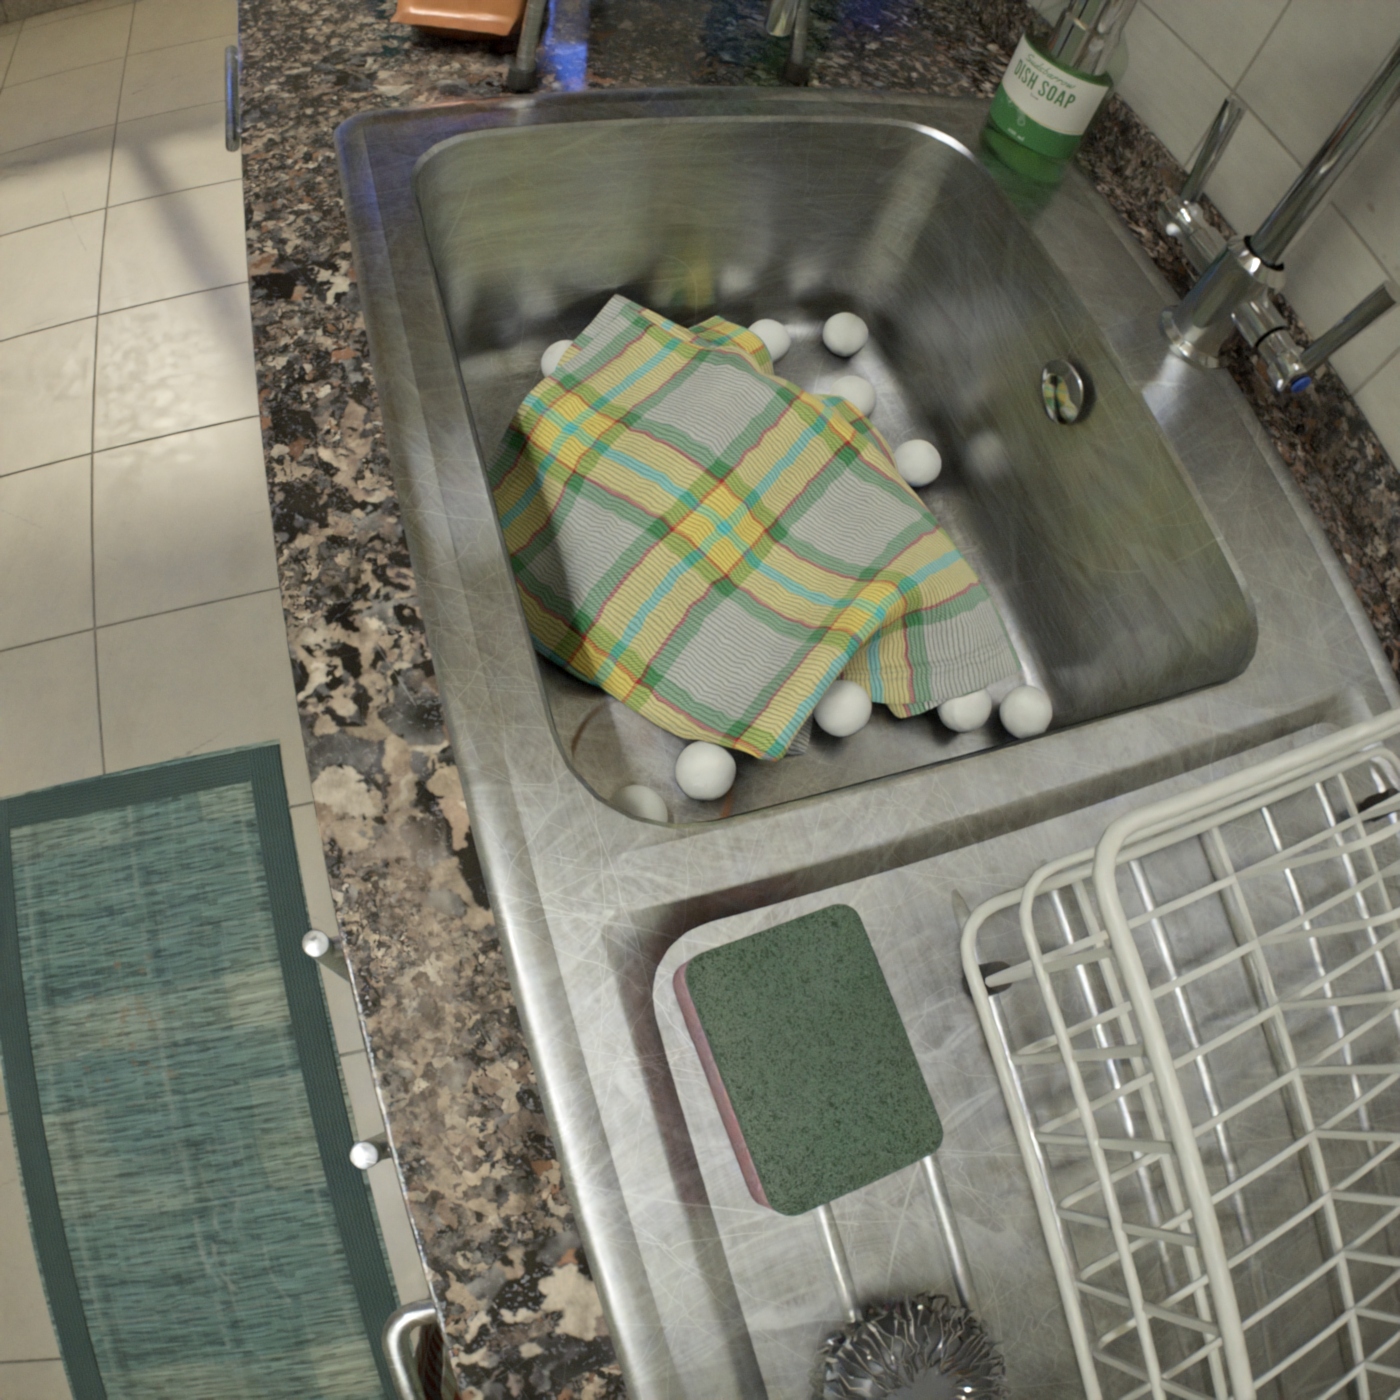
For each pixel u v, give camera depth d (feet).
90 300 4.993
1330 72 1.248
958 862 1.217
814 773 1.902
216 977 3.700
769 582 1.913
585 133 1.709
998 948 1.177
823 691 1.712
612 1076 1.050
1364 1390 0.889
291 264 1.472
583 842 1.152
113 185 5.409
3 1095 3.378
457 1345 0.918
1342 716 1.384
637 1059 1.061
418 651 1.230
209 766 4.029
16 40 6.134
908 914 1.183
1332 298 1.451
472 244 1.888
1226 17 1.416
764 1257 1.003
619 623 1.868
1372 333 1.387
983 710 1.886
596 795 1.183
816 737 1.932
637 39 1.858
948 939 1.175
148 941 3.714
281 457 1.321
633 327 2.096
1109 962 1.109
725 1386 0.921
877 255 2.169
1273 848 1.280
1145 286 1.722
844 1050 1.000
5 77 5.911
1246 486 1.535
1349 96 1.232
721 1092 1.010
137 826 3.892
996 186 1.789
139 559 4.384
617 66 1.800
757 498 1.931
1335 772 1.248
